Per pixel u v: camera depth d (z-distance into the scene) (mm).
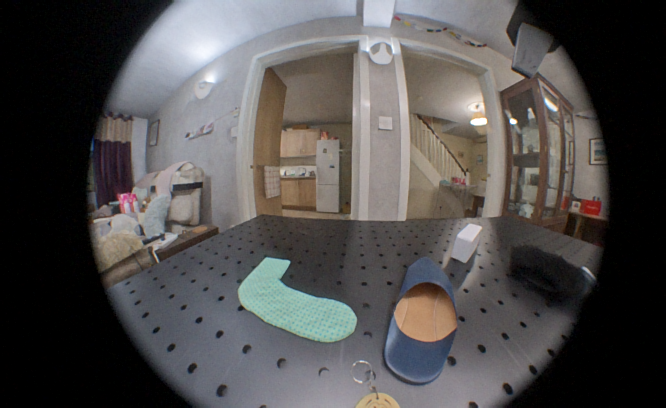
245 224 466
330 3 440
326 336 113
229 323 99
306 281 221
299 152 3250
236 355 64
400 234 444
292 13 483
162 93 630
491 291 136
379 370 73
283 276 226
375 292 199
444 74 1081
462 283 180
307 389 52
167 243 292
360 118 715
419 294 176
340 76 1449
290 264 268
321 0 408
